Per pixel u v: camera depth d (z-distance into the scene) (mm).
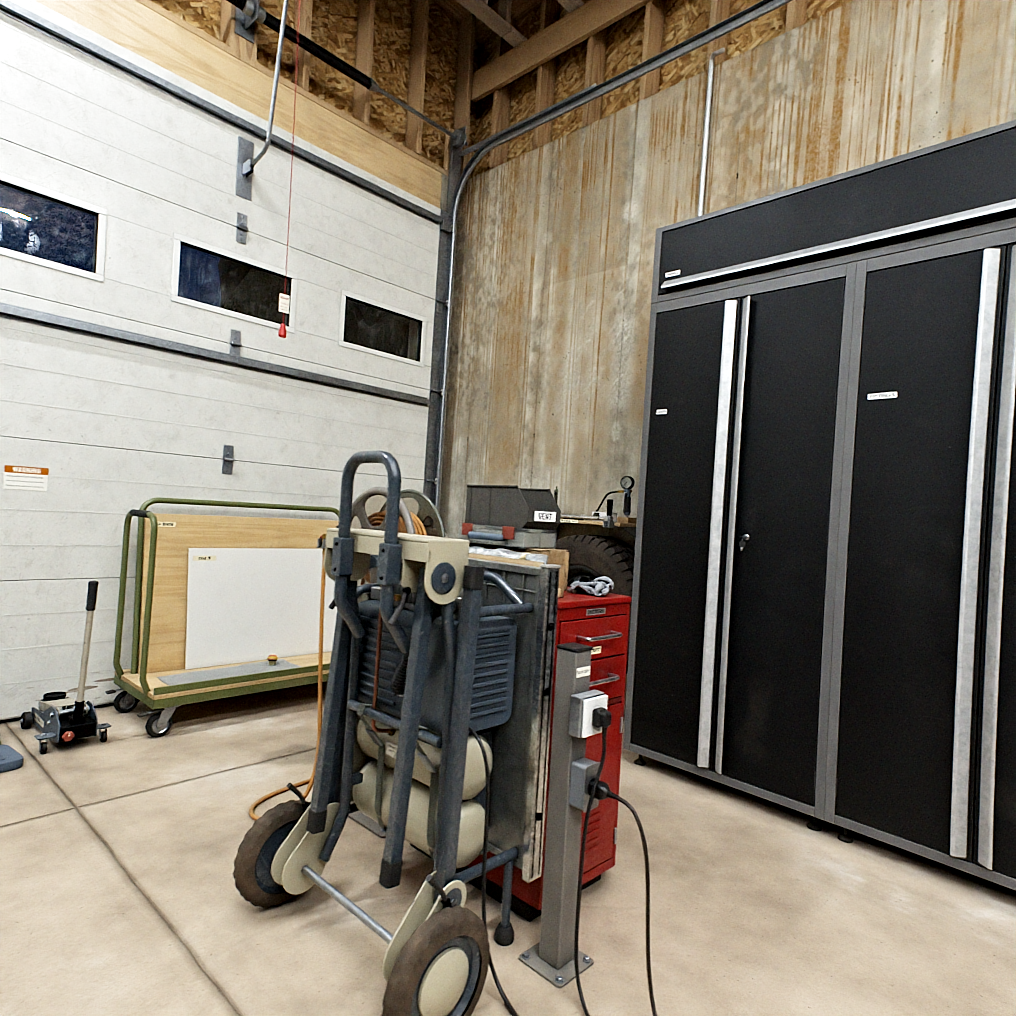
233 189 3509
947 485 2092
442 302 4537
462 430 4564
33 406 2932
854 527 2266
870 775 2200
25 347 2906
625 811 2381
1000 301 2029
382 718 1590
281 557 3596
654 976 1545
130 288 3181
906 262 2204
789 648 2393
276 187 3674
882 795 2175
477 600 1421
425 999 1255
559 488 3941
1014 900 2009
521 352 4214
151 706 2791
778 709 2410
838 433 2314
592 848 1819
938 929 1825
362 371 4106
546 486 4012
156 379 3273
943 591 2086
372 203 4115
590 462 3793
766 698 2441
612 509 3414
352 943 1590
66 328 3004
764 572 2467
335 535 1630
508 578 1717
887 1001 1533
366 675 1705
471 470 4481
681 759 2661
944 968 1666
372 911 1714
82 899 1713
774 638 2431
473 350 4527
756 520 2497
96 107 3068
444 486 4666
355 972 1496
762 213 2547
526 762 1633
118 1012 1360
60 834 2019
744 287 2578
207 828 2088
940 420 2114
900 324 2205
